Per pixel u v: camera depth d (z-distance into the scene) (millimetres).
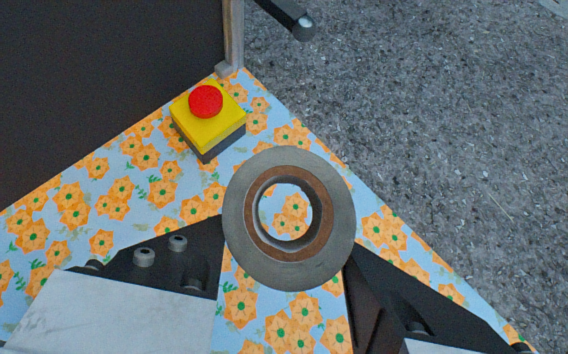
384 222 430
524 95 1480
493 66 1569
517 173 1288
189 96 447
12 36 317
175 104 469
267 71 1571
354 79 1540
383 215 435
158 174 469
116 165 477
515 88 1501
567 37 1661
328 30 1707
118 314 89
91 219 437
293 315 377
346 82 1531
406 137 1378
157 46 445
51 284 94
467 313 113
